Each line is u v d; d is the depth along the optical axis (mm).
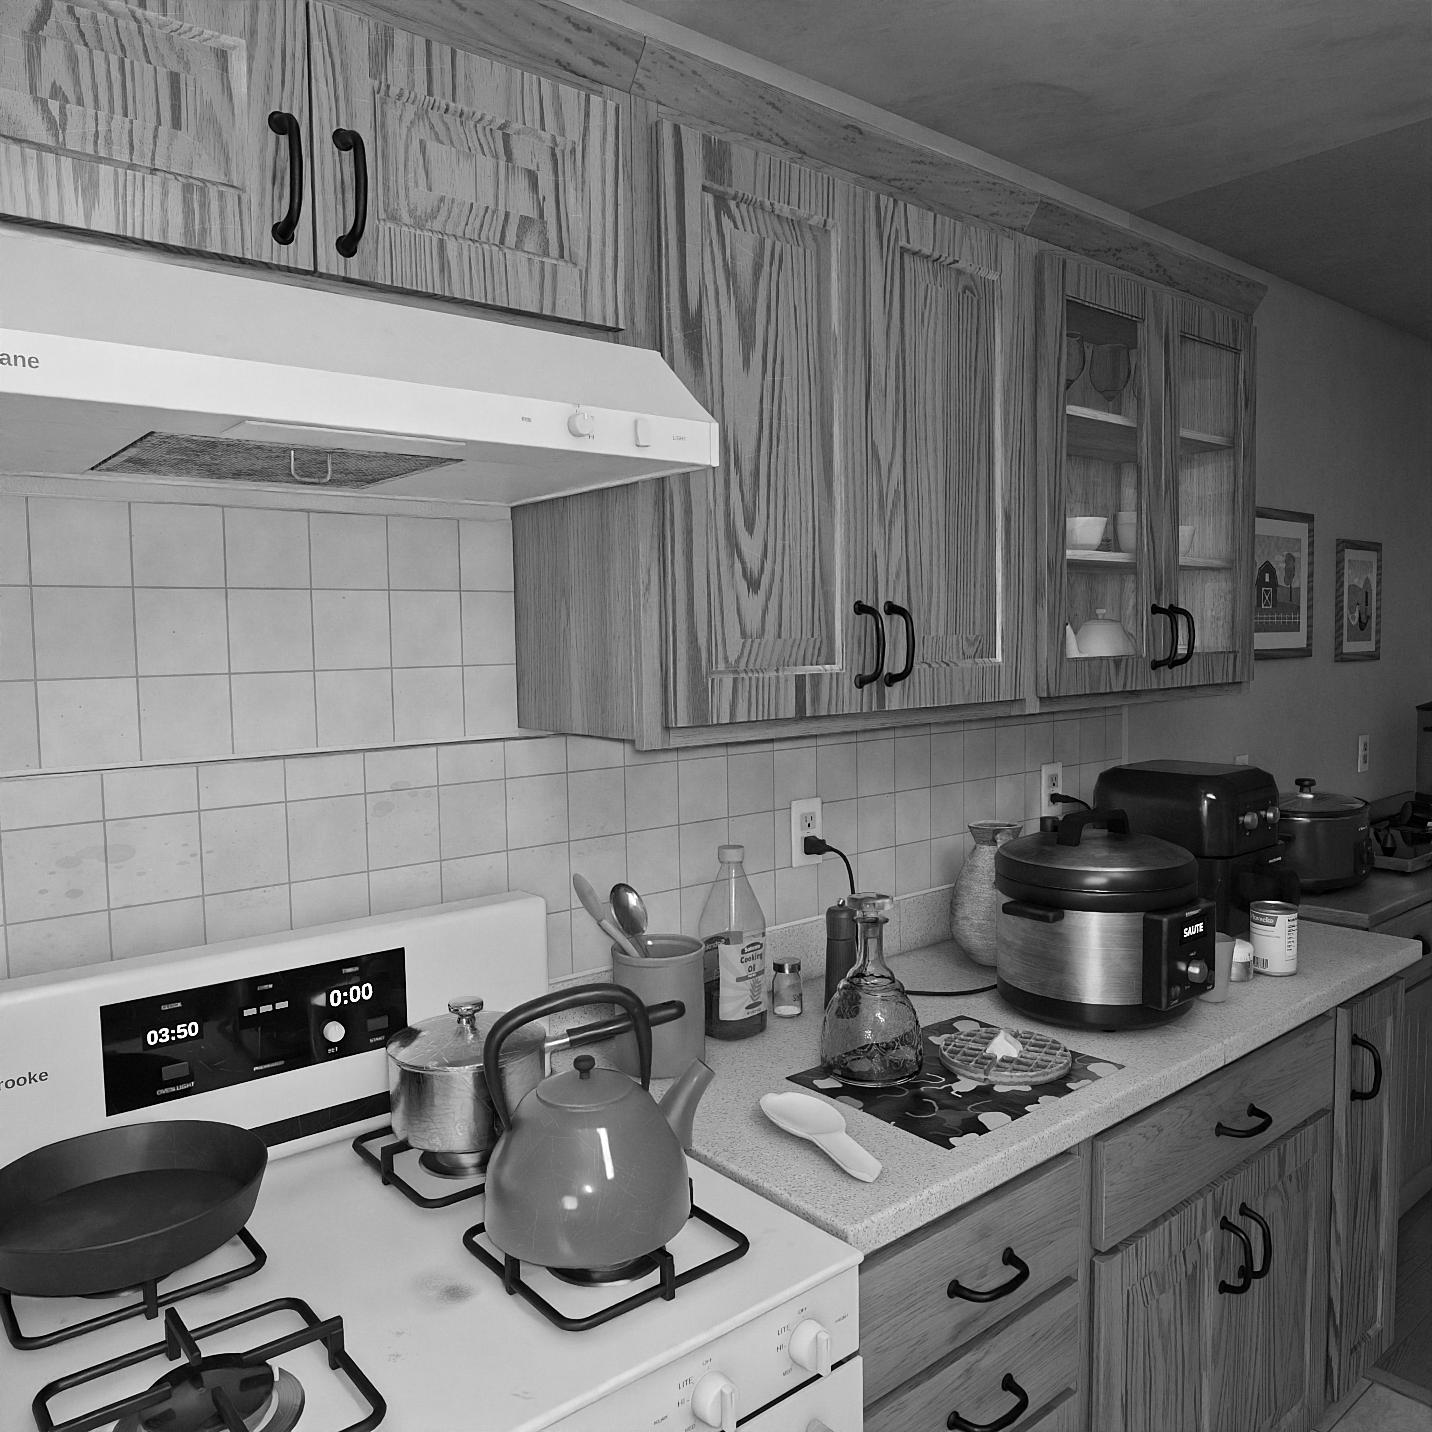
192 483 1282
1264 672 3032
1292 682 3143
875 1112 1399
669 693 1351
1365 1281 2044
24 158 906
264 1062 1292
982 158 2193
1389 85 1936
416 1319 1001
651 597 1348
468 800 1533
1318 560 3223
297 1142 1321
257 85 1019
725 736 1430
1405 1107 2591
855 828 2020
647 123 1319
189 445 1046
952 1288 1252
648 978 1510
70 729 1224
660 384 1213
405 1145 1265
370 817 1445
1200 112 2036
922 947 2137
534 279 1209
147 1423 832
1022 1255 1343
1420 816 3169
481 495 1453
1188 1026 1684
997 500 1743
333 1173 1281
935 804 2159
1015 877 1715
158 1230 979
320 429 971
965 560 1691
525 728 1564
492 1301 1027
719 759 1812
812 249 1469
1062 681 1862
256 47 1017
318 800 1401
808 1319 1063
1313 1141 1866
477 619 1531
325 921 1412
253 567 1341
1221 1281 1674
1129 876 1624
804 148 1476
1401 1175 2594
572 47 1237
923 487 1625
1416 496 3685
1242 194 2427
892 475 1580
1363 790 3491
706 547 1374
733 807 1835
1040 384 1811
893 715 1631
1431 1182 2704
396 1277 1068
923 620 1635
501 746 1562
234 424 950
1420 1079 2646
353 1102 1362
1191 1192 1604
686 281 1338
